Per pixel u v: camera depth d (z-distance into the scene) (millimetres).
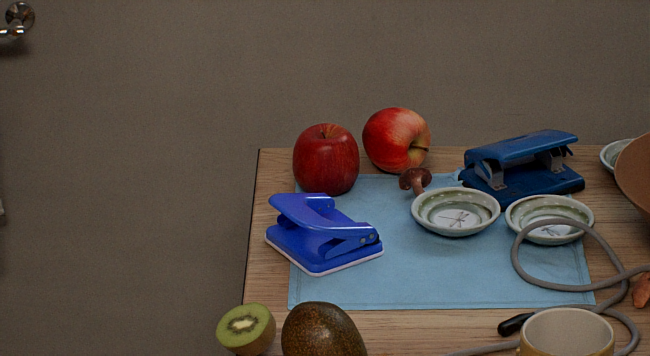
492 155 1883
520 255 1806
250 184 2271
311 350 1550
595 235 1793
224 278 2337
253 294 1748
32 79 2204
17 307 2364
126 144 2246
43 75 2202
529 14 2154
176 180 2269
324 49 2180
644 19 2154
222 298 2352
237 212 2290
